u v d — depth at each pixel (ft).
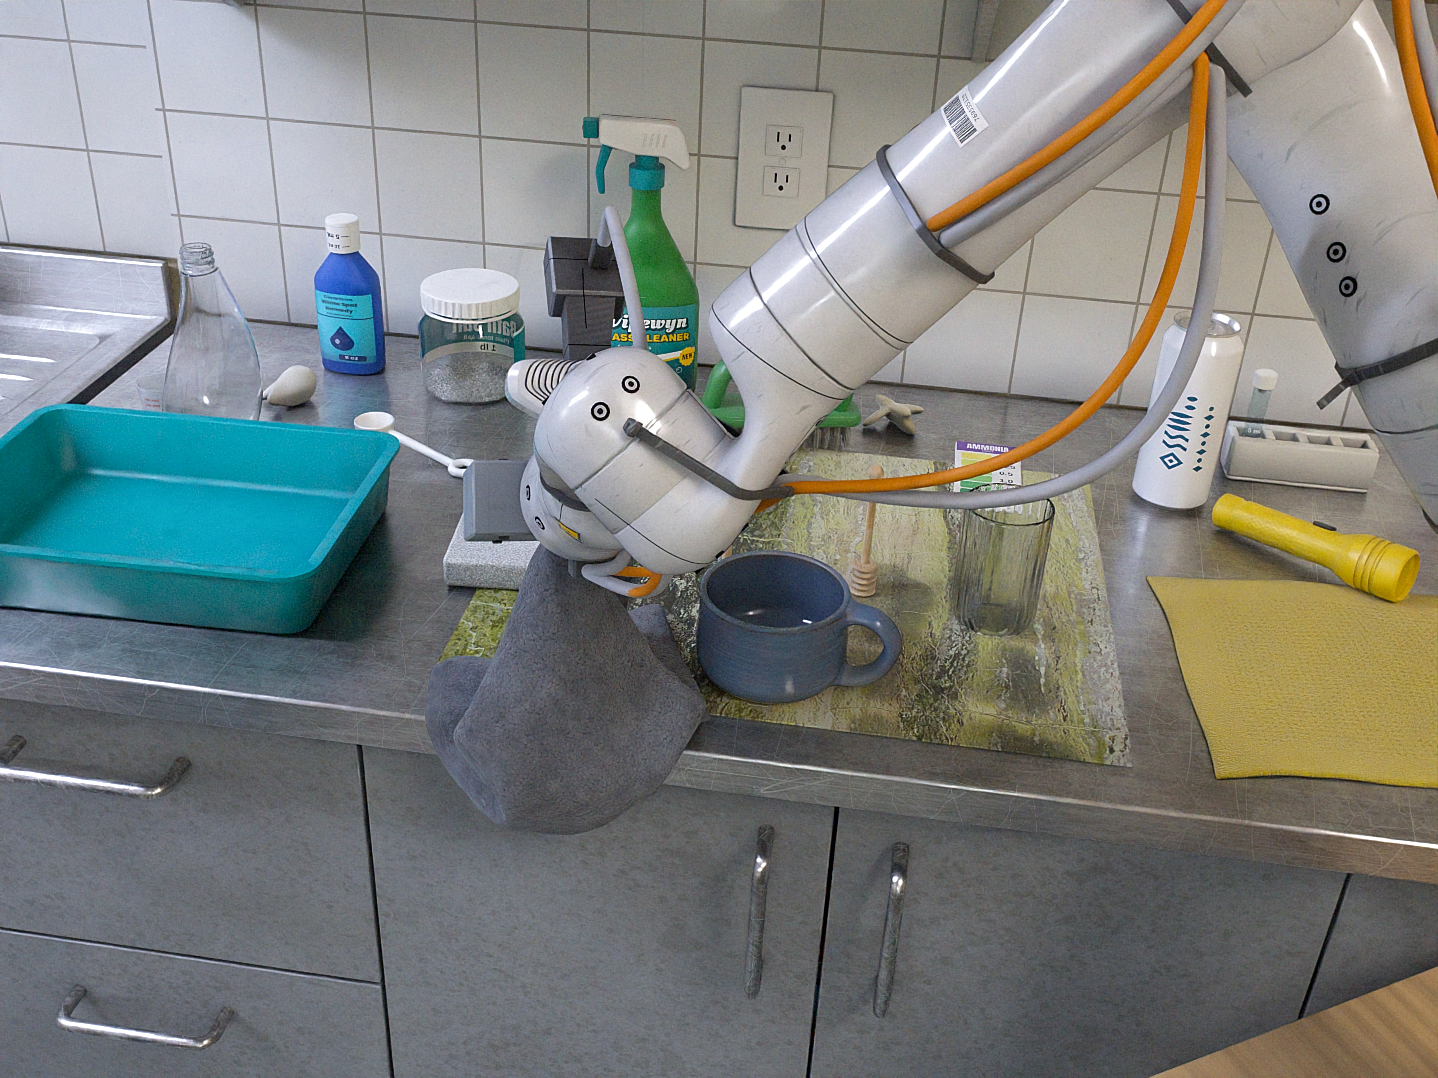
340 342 4.740
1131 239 4.562
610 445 2.059
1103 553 4.006
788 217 4.669
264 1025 3.967
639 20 4.454
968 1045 3.617
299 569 3.391
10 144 4.956
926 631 3.623
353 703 3.285
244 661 3.405
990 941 3.440
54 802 3.668
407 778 3.457
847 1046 3.681
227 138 4.833
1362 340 1.932
